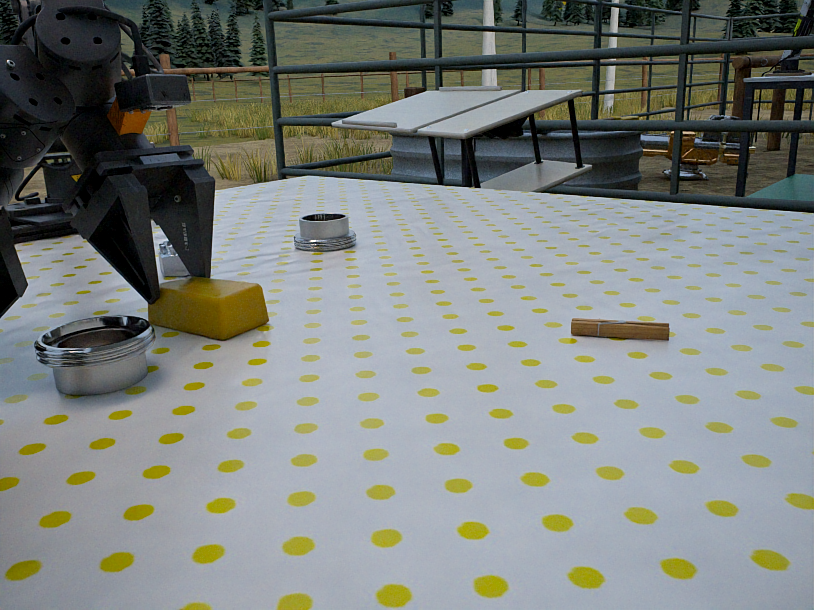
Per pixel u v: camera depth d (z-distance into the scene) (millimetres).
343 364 537
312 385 501
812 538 320
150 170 622
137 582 308
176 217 668
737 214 1025
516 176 2213
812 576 297
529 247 876
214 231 1043
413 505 356
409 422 442
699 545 318
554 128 2846
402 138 3585
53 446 429
